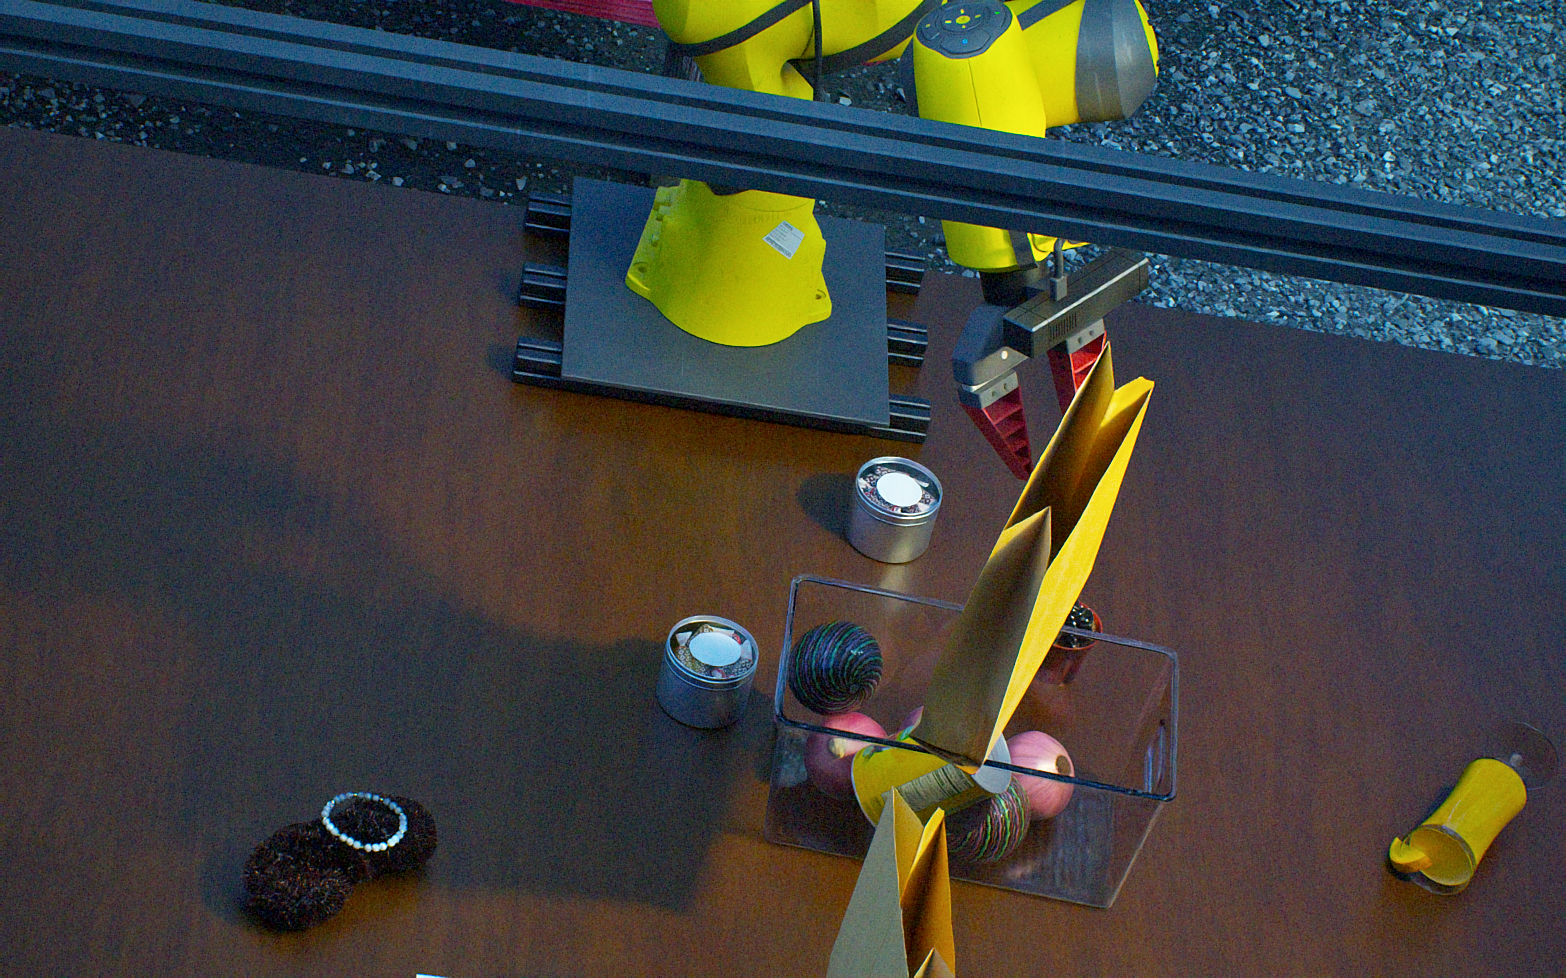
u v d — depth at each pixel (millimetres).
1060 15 3136
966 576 3758
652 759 3510
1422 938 3525
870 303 3966
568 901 3371
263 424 3731
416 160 5273
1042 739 3515
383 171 5243
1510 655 3819
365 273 3916
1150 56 3141
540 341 3841
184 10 2371
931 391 3944
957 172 2405
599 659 3588
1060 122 3165
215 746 3425
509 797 3445
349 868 3300
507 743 3491
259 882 3276
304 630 3546
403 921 3322
